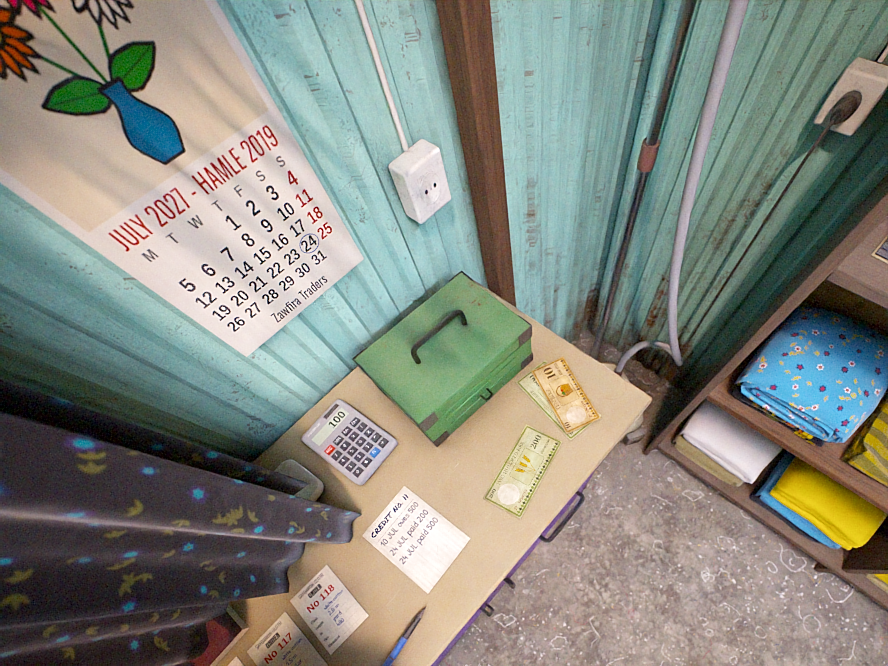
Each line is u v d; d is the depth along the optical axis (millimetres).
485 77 450
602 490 1359
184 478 272
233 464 352
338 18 361
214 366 481
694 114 754
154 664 356
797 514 1076
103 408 414
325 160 430
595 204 981
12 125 257
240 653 499
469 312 540
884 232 525
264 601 519
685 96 736
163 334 415
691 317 1154
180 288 390
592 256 1158
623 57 697
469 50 416
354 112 422
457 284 559
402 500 551
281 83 359
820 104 625
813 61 588
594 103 724
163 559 308
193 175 343
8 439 181
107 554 265
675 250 698
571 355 613
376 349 531
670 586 1235
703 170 821
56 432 196
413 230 586
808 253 798
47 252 313
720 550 1260
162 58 288
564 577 1269
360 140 437
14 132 259
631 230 776
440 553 521
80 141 283
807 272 606
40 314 332
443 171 508
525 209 770
